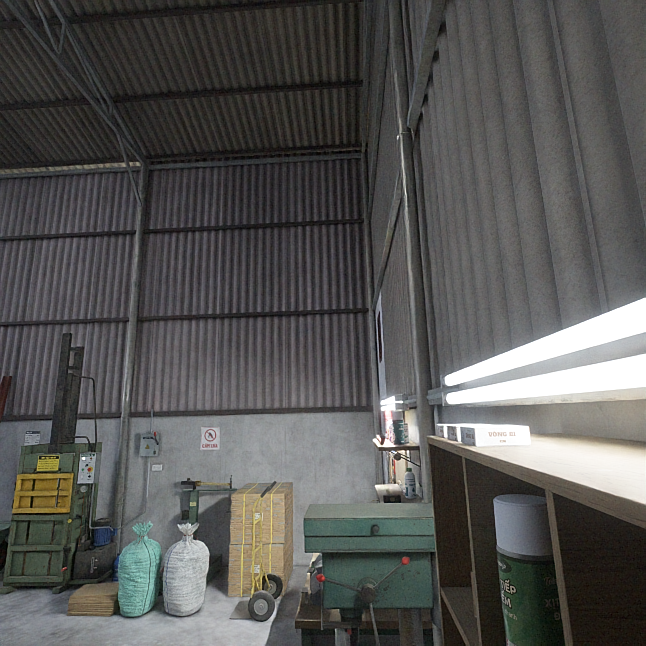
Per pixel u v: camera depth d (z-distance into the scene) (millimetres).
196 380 5826
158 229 6287
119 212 6477
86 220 6459
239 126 6083
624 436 581
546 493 302
